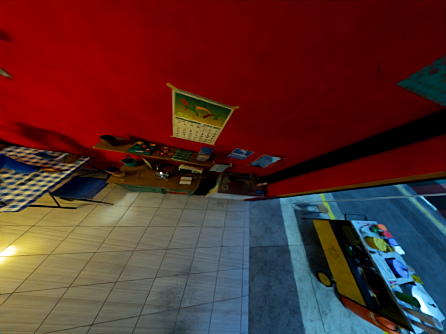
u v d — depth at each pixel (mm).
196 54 422
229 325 1267
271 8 321
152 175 1280
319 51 401
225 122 733
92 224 1415
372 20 334
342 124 709
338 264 1753
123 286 1202
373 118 658
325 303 1682
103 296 1127
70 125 823
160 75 493
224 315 1300
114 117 733
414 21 332
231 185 1566
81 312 1040
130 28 368
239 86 522
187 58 434
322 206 2443
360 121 682
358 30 353
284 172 1418
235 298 1414
